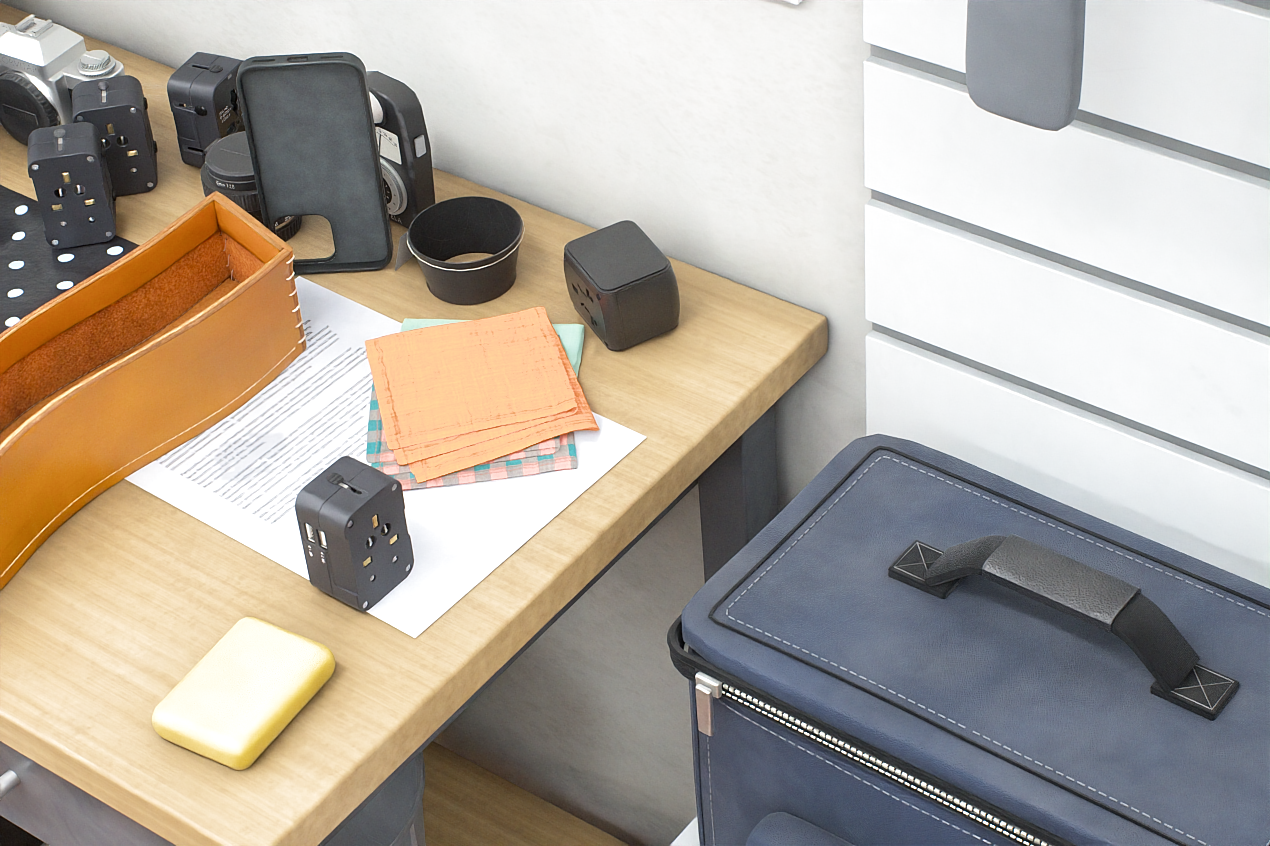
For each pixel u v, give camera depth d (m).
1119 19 1.304
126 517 1.495
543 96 1.656
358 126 1.605
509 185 1.730
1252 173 1.319
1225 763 1.277
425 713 1.367
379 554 1.404
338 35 1.752
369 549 1.395
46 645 1.415
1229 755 1.281
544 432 1.510
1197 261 1.363
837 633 1.367
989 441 1.544
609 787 2.100
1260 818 1.249
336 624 1.412
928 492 1.452
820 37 1.475
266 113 1.600
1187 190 1.340
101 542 1.479
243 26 1.814
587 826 2.098
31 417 1.446
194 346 1.512
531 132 1.684
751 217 1.599
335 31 1.752
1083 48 1.251
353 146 1.615
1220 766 1.275
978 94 1.293
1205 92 1.297
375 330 1.618
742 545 1.691
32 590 1.451
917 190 1.461
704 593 1.403
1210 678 1.315
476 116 1.710
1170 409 1.437
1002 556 1.345
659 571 1.880
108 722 1.365
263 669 1.357
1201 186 1.333
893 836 1.350
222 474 1.518
